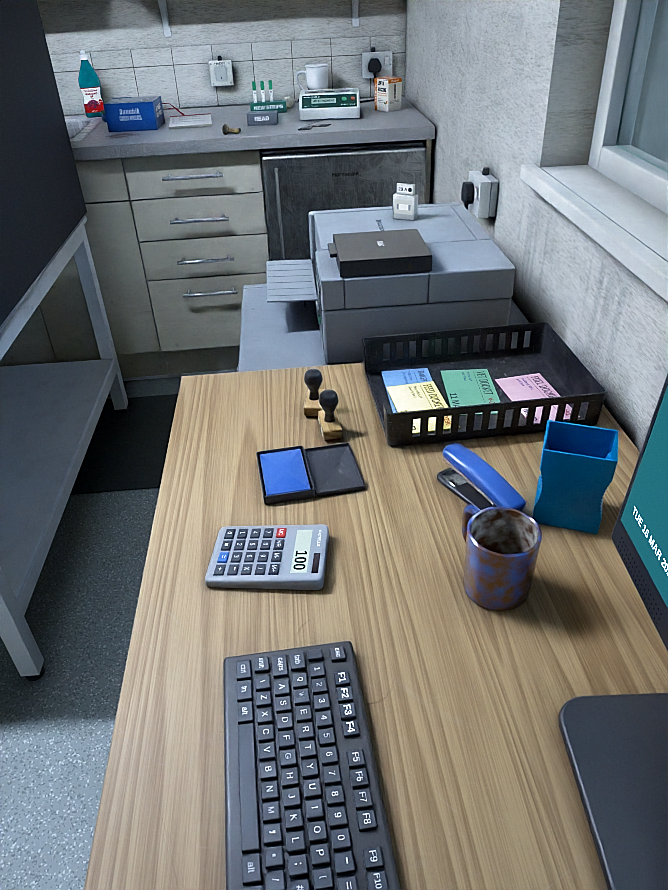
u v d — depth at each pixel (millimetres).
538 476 982
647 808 580
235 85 2643
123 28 2502
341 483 981
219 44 2559
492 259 1279
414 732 665
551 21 1249
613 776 605
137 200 2299
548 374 1209
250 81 2639
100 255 2393
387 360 1245
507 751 645
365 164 2256
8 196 1571
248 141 2183
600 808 582
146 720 686
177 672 732
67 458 1931
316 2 2509
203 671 732
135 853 581
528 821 591
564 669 717
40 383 2291
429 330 1302
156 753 656
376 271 1229
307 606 801
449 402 1143
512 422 1051
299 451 1030
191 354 2720
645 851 551
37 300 1748
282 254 2365
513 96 1485
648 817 574
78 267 2218
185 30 2524
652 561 625
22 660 1555
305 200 2307
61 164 1954
